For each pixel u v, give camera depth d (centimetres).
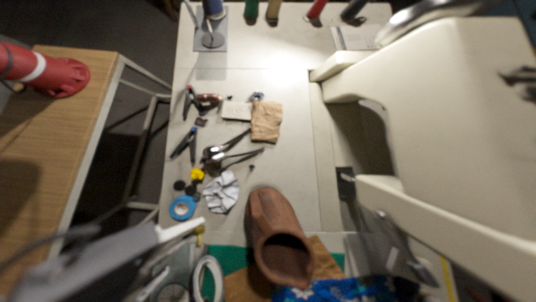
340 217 37.3
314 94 43.5
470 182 15.3
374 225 36.6
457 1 17.6
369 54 33.4
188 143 40.7
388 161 39.7
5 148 39.5
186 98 41.0
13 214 36.3
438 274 34.6
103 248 11.5
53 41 132.9
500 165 13.7
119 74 47.6
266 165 39.5
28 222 35.9
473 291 94.1
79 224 103.6
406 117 21.2
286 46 46.7
